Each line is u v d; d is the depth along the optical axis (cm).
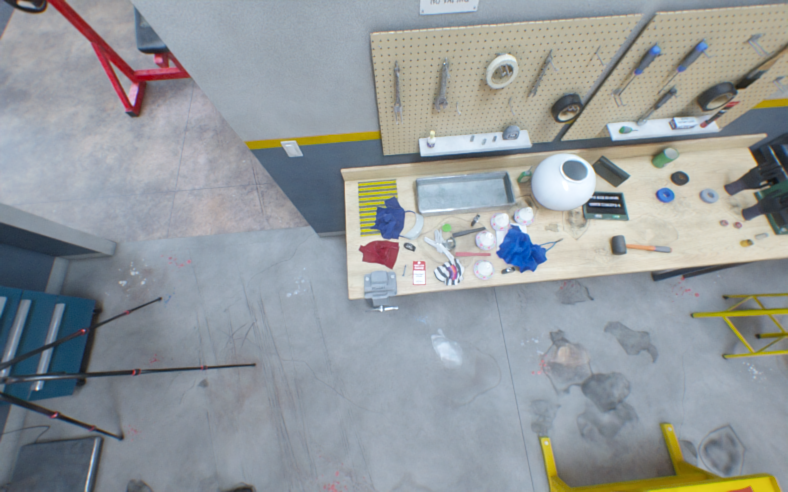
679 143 167.1
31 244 214.7
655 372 220.6
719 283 242.2
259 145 138.2
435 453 204.3
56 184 273.6
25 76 316.3
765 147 179.9
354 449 205.2
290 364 223.0
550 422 210.2
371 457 203.6
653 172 172.5
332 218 221.8
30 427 203.5
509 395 215.9
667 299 238.1
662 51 107.9
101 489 198.1
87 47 329.9
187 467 202.0
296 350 226.2
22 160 282.1
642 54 108.3
